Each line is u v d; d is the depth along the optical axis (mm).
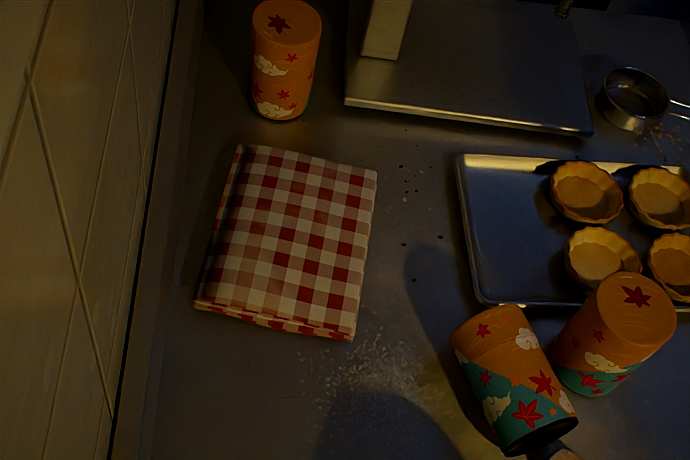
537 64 995
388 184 879
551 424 666
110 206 509
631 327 681
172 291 763
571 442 741
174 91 773
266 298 743
